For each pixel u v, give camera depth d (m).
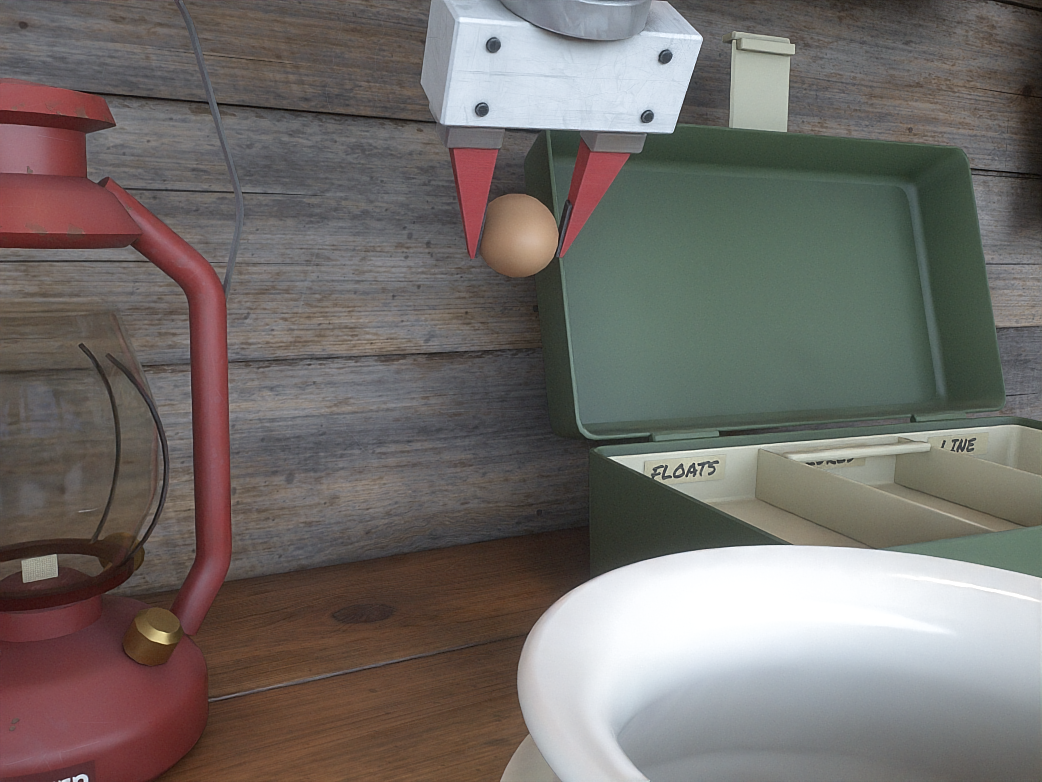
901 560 0.160
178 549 0.633
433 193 0.686
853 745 0.171
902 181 0.798
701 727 0.165
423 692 0.492
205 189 0.608
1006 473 0.595
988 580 0.153
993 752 0.157
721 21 0.787
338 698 0.483
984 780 0.163
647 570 0.151
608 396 0.659
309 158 0.638
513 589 0.635
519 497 0.760
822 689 0.162
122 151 0.581
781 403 0.717
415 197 0.679
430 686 0.499
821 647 0.156
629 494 0.535
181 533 0.632
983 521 0.595
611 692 0.125
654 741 0.161
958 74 0.939
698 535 0.476
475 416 0.732
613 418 0.658
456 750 0.439
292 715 0.466
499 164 0.709
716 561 0.157
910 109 0.911
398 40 0.652
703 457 0.608
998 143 0.982
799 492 0.591
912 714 0.161
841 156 0.738
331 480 0.680
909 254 0.791
